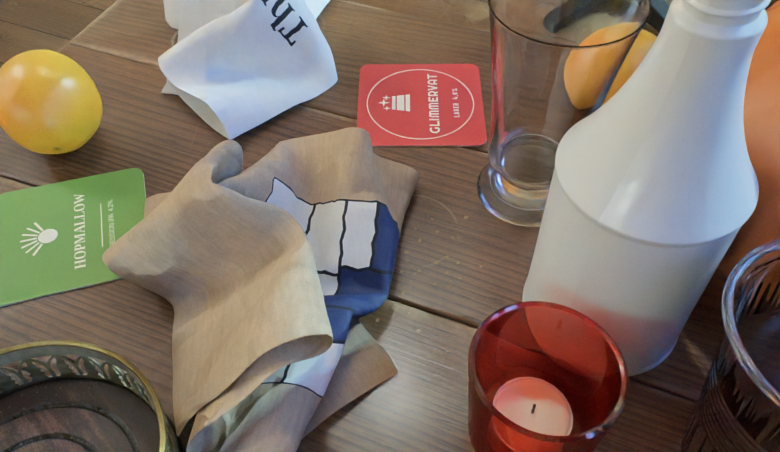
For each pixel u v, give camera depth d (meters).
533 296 0.379
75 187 0.480
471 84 0.544
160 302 0.419
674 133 0.273
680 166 0.278
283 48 0.529
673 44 0.259
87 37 0.593
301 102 0.531
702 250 0.297
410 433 0.363
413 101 0.533
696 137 0.272
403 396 0.377
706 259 0.305
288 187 0.435
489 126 0.515
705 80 0.259
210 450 0.340
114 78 0.558
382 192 0.418
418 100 0.533
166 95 0.544
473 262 0.434
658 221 0.288
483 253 0.439
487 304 0.414
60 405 0.363
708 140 0.273
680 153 0.276
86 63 0.571
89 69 0.566
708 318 0.406
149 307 0.417
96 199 0.472
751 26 0.248
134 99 0.541
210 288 0.400
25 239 0.451
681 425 0.365
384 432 0.364
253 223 0.366
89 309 0.417
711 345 0.395
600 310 0.336
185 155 0.501
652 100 0.273
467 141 0.503
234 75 0.536
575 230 0.315
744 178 0.293
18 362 0.396
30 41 1.826
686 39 0.253
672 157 0.277
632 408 0.371
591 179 0.299
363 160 0.420
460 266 0.432
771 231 0.332
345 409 0.372
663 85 0.268
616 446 0.358
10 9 1.919
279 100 0.524
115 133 0.517
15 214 0.465
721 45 0.249
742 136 0.285
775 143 0.329
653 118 0.275
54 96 0.459
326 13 0.613
